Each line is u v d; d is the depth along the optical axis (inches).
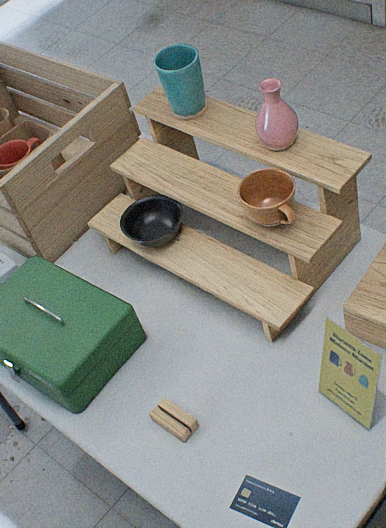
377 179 97.36
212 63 122.49
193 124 51.52
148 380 48.44
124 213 52.49
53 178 54.16
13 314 49.81
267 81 45.56
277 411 45.05
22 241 55.58
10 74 66.39
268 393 45.99
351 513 40.11
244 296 47.81
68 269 56.57
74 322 48.25
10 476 79.57
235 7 132.46
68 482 77.70
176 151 54.37
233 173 59.86
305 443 43.31
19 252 58.53
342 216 48.96
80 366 46.03
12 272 55.37
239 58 121.85
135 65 126.80
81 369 46.16
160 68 49.23
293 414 44.70
